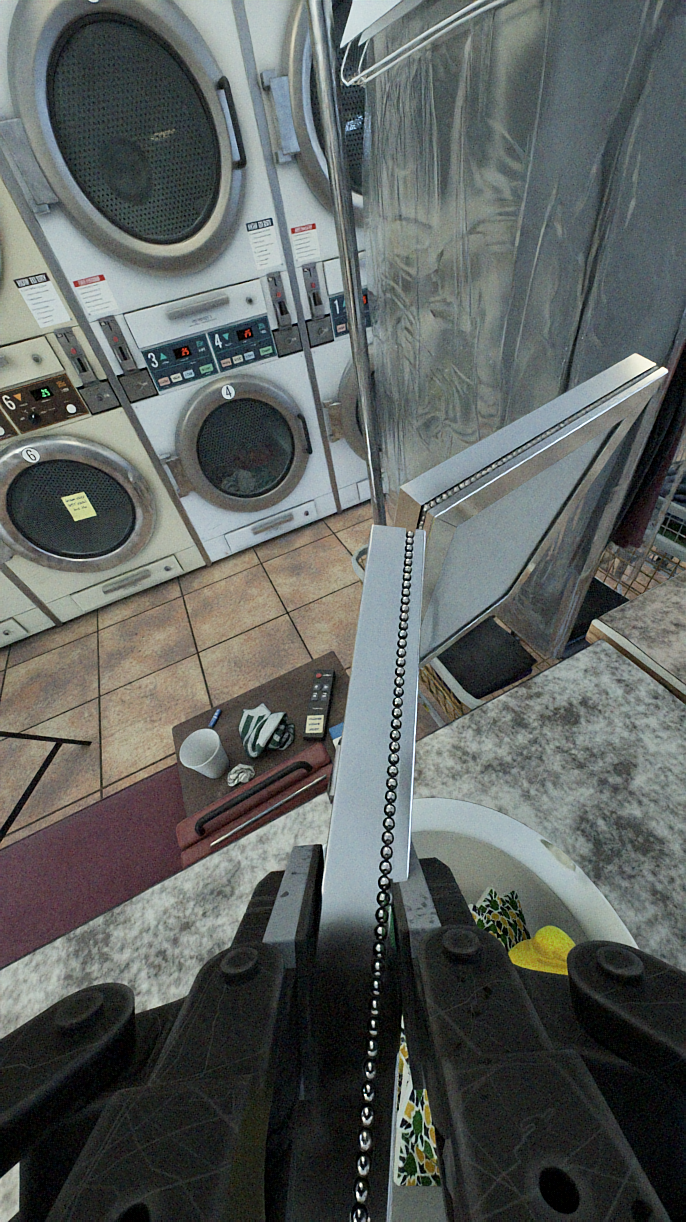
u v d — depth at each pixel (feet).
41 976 1.217
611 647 1.693
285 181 4.801
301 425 6.500
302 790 2.133
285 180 4.796
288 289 5.464
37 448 5.213
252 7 3.933
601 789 1.335
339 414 6.639
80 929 1.287
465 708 4.818
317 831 1.380
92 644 6.569
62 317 4.694
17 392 4.915
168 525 6.727
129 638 6.532
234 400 5.901
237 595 6.850
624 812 1.280
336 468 7.420
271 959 0.188
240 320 5.447
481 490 0.425
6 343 4.626
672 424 1.653
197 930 1.239
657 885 1.146
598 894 0.800
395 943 0.224
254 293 5.290
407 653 0.329
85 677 6.095
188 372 5.534
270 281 5.317
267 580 7.000
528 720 1.533
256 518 7.341
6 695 6.089
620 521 1.966
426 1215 0.752
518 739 1.490
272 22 4.041
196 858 2.005
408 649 0.329
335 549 7.305
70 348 4.878
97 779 4.913
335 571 6.889
